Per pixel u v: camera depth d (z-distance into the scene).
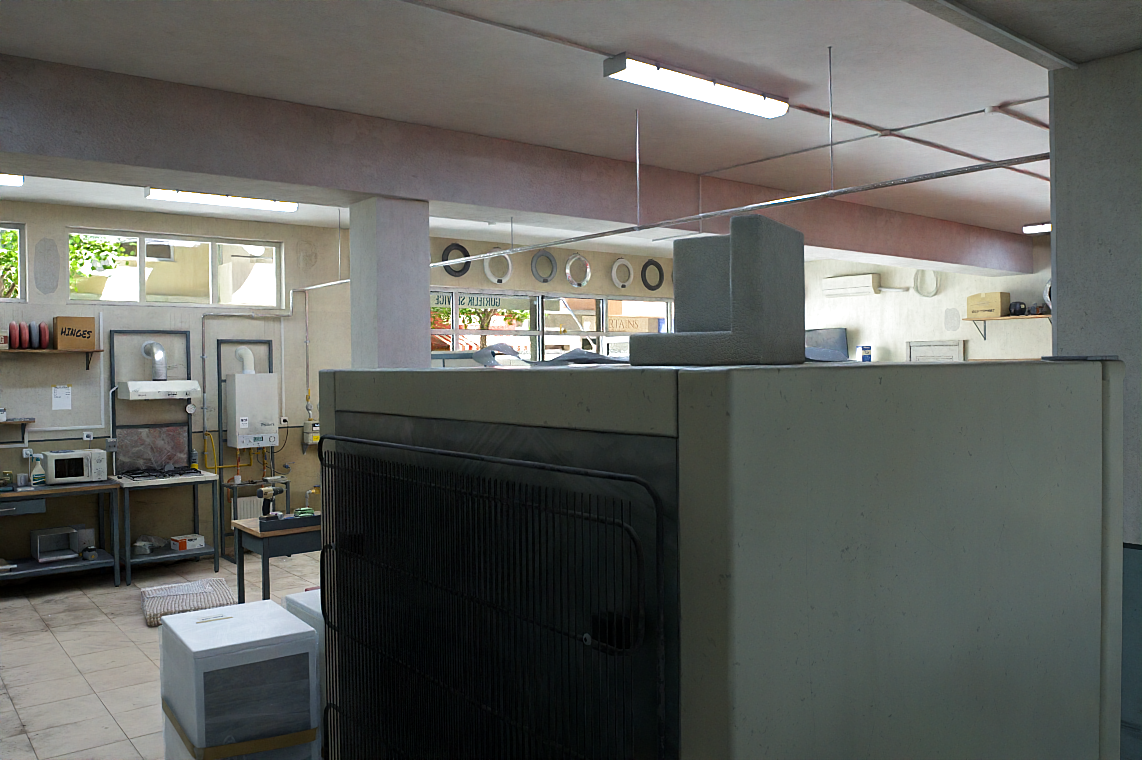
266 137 4.768
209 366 8.561
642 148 6.040
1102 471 0.899
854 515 0.611
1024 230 9.599
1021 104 4.974
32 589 7.375
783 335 0.811
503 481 0.715
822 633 0.588
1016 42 2.777
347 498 0.941
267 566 5.236
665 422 0.572
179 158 4.487
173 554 7.755
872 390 0.624
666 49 4.115
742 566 0.537
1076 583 0.848
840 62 4.309
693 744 0.557
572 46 4.024
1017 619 0.769
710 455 0.542
